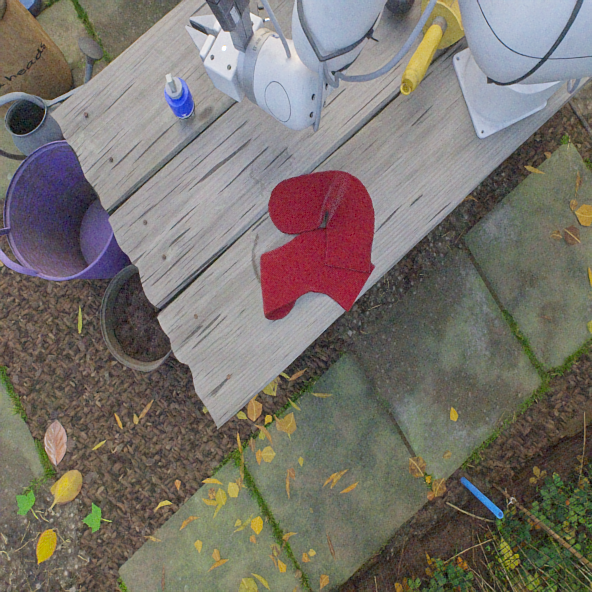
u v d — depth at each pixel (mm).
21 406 1337
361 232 544
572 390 1342
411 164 555
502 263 1373
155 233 549
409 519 1271
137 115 561
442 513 1309
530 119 560
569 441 1294
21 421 1332
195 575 1294
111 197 554
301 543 1301
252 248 547
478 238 1379
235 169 555
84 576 1296
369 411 1334
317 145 558
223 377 536
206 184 554
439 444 1326
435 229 1382
